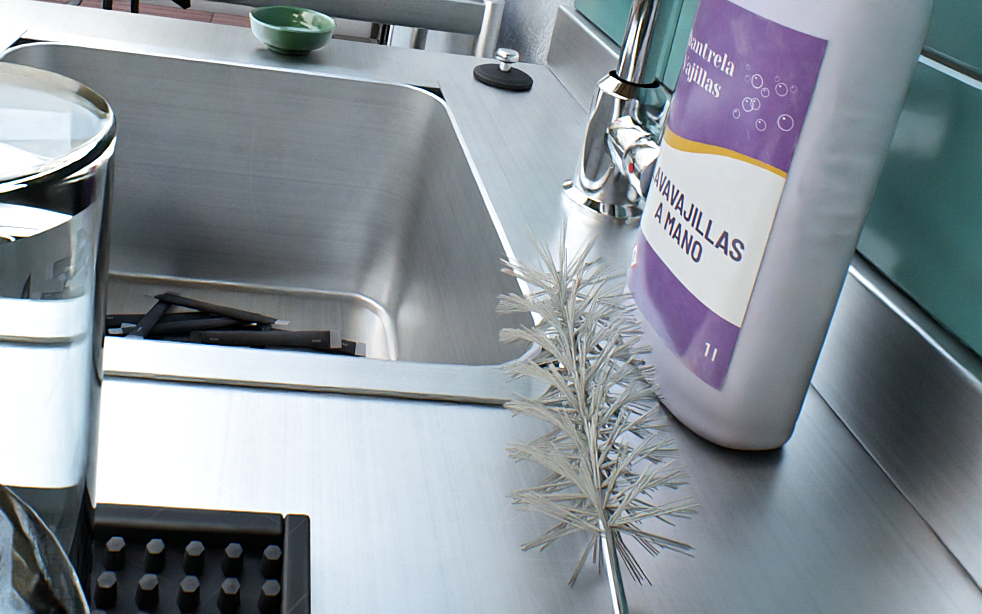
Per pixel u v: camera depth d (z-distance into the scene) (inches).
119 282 26.27
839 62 11.05
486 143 22.58
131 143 25.72
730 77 12.47
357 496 10.78
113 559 9.11
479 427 12.34
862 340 13.47
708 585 10.28
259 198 26.48
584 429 10.90
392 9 34.28
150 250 26.50
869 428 13.06
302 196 26.60
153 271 26.65
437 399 12.73
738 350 12.20
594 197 19.67
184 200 26.26
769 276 11.85
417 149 26.08
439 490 11.08
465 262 19.98
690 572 10.43
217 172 26.17
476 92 26.78
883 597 10.49
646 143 17.71
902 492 12.26
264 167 26.28
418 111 26.03
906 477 12.21
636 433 11.48
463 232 20.62
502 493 11.20
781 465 12.53
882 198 13.99
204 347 12.93
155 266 26.62
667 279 13.49
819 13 11.13
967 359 11.81
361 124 26.29
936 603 10.52
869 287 13.52
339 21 153.31
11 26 25.82
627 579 10.19
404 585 9.66
